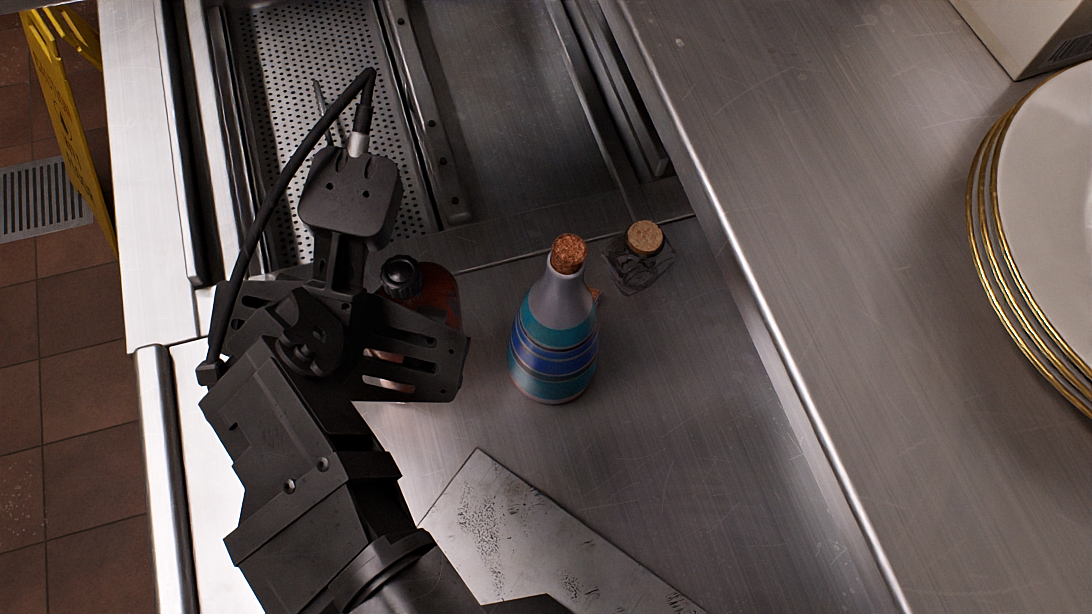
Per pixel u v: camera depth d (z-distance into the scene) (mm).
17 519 1573
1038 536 262
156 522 713
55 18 1396
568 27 1023
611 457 776
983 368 288
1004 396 283
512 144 1078
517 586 704
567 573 710
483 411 792
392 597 305
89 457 1632
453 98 1109
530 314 681
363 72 419
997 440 276
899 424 277
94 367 1718
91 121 2004
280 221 1020
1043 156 294
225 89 1103
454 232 887
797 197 318
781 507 760
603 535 743
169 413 763
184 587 692
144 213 884
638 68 357
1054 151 296
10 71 2066
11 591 1515
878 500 265
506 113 1101
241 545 327
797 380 284
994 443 275
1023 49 339
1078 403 264
